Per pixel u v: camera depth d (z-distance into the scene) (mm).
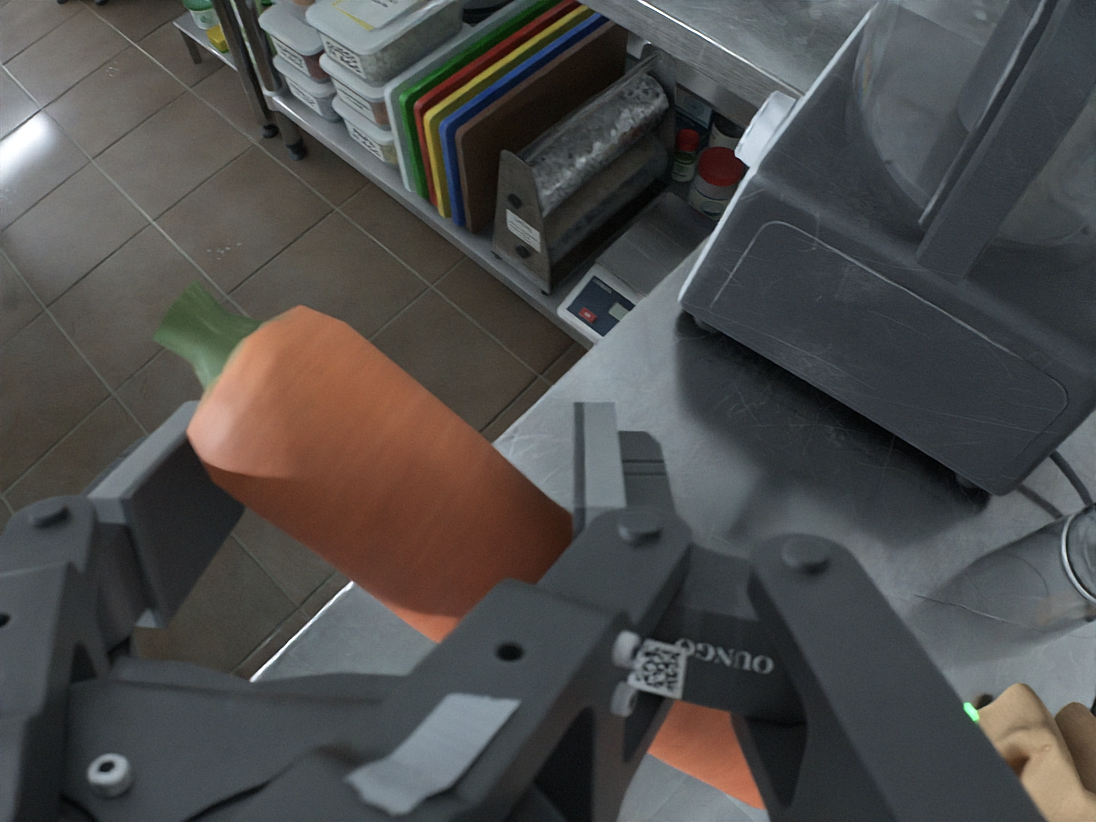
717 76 672
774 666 87
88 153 1777
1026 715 372
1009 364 379
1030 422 397
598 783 77
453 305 1594
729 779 134
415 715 60
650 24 682
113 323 1573
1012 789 57
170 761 62
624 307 1298
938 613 446
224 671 1287
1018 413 398
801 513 472
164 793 59
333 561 119
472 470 120
